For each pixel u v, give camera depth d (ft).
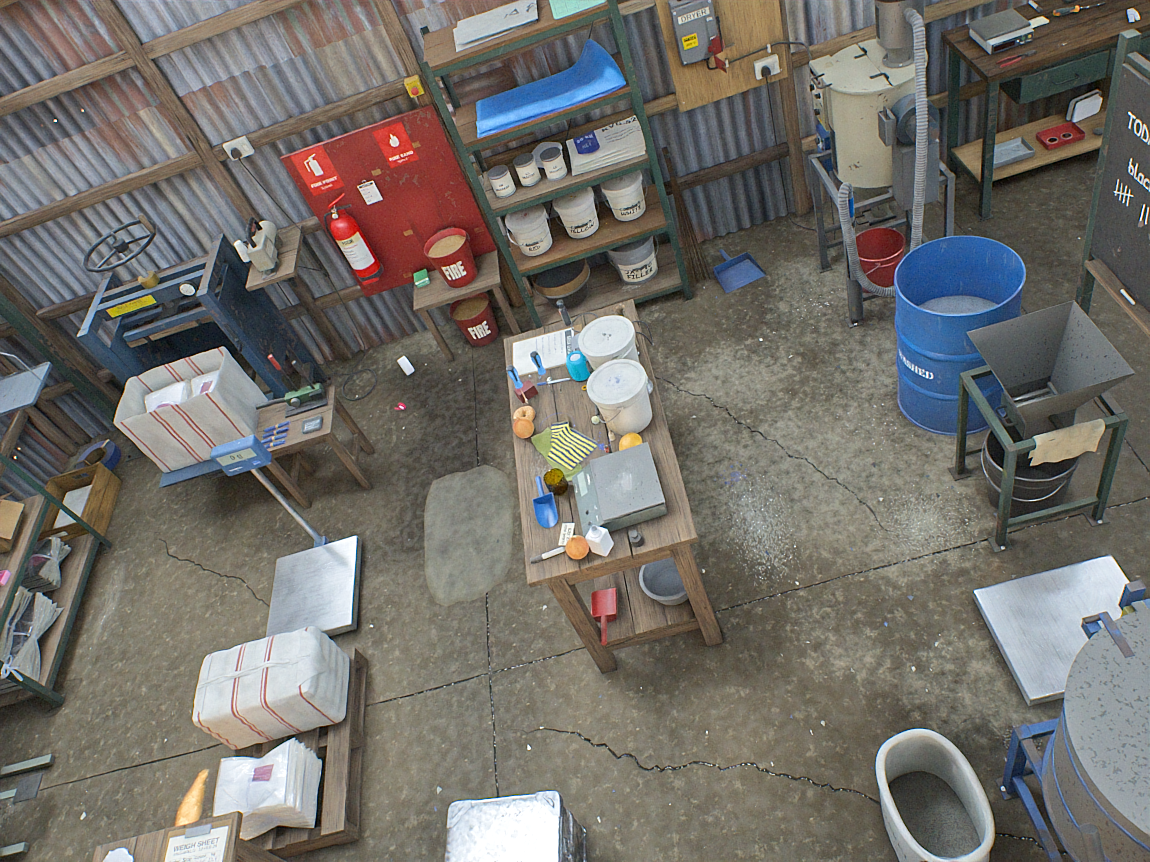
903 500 12.128
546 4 12.749
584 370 11.348
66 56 13.191
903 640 10.837
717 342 15.226
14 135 14.009
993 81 13.445
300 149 14.738
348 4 13.251
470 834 9.633
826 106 13.325
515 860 9.311
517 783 11.054
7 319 15.358
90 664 14.486
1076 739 6.570
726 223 16.998
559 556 9.762
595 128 14.977
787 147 15.730
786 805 9.972
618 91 13.093
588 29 13.938
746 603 11.797
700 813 10.184
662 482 10.030
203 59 13.553
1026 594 10.504
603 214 15.596
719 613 11.803
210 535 15.708
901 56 11.875
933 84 15.411
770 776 10.231
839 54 12.602
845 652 10.949
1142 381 12.275
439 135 14.626
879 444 12.855
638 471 9.870
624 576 11.787
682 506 9.728
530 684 11.917
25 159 14.251
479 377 16.436
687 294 16.068
